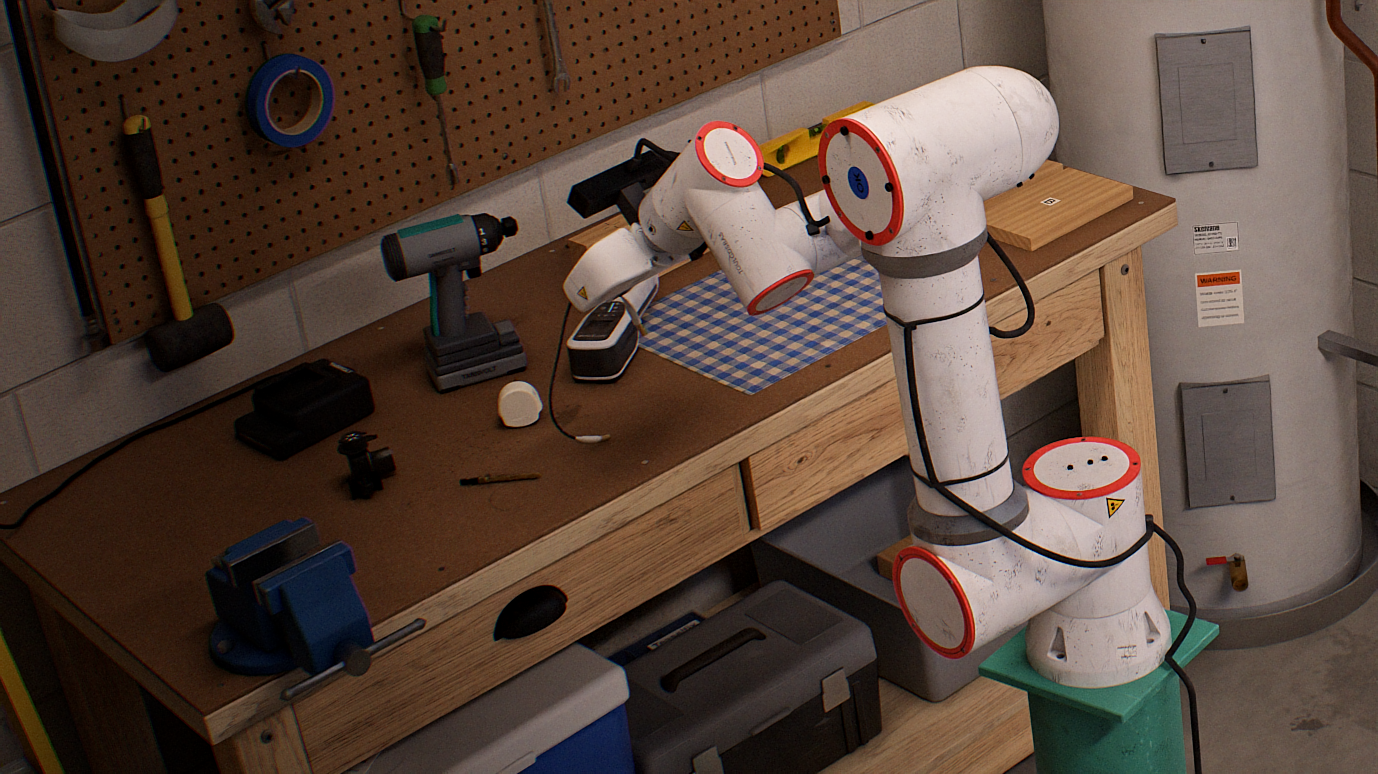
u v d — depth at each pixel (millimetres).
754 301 2402
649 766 2943
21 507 2632
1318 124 3606
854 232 2106
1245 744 3599
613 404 2803
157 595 2445
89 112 2641
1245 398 3687
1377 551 4071
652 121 3348
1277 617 3817
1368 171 4010
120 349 2765
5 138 2586
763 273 2399
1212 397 3682
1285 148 3569
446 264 2813
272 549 2275
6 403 2655
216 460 2720
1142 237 3220
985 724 3275
